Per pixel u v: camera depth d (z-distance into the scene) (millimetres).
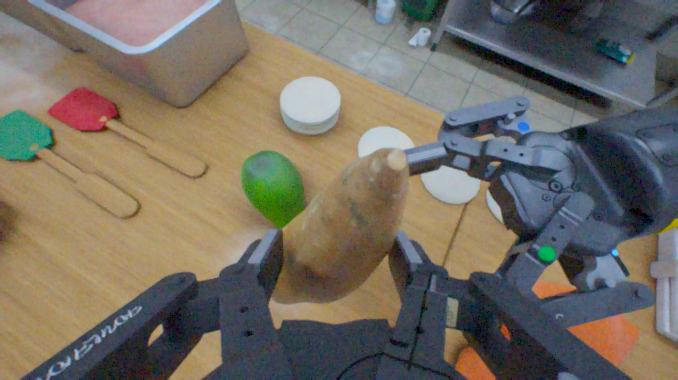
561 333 73
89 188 321
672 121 145
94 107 372
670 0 1052
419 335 64
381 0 1711
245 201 337
